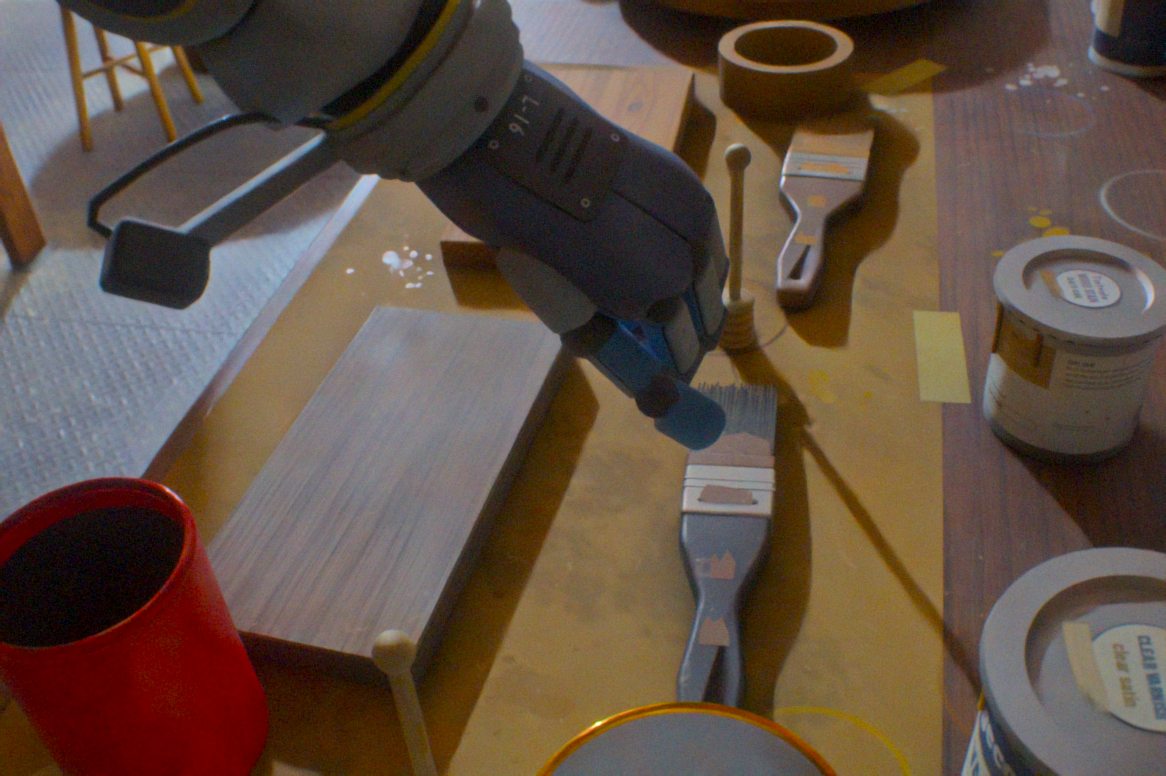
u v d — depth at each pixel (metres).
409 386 0.561
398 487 0.506
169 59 3.307
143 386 2.059
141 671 0.356
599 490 0.521
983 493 0.500
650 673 0.440
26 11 3.817
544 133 0.329
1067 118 0.770
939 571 0.467
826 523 0.494
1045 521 0.484
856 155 0.713
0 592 0.384
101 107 3.077
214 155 2.773
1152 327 0.461
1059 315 0.473
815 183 0.692
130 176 0.296
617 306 0.343
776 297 0.616
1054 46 0.865
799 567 0.476
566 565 0.487
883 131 0.770
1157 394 0.541
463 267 0.675
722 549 0.468
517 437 0.526
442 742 0.422
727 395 0.547
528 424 0.537
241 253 2.396
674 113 0.772
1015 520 0.486
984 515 0.490
